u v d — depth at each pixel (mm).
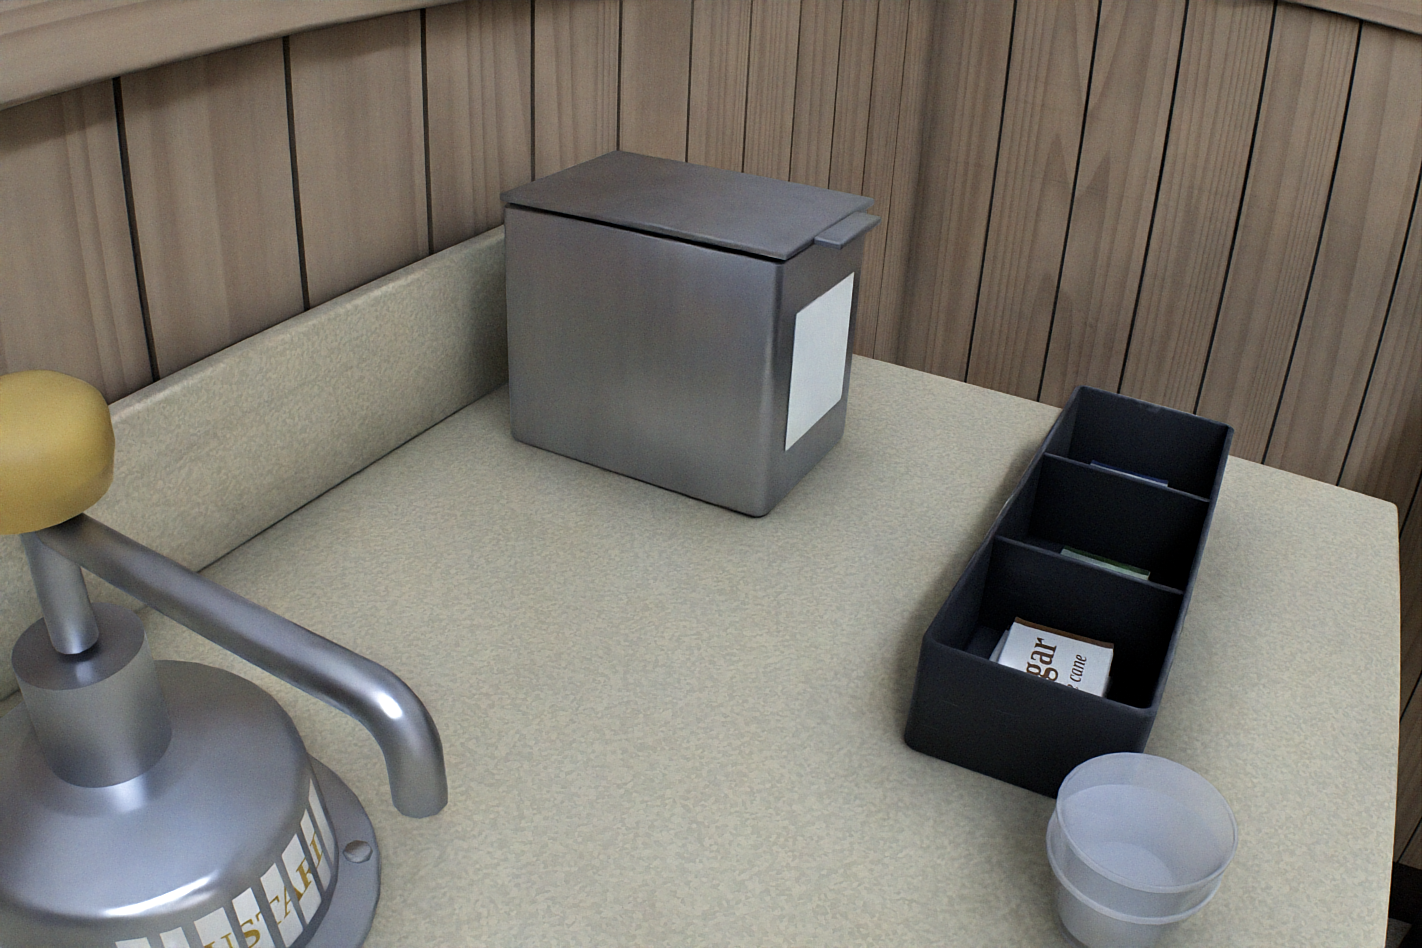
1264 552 548
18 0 341
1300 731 431
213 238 476
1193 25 1097
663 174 590
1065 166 1231
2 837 284
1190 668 467
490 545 529
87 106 397
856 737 428
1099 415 591
